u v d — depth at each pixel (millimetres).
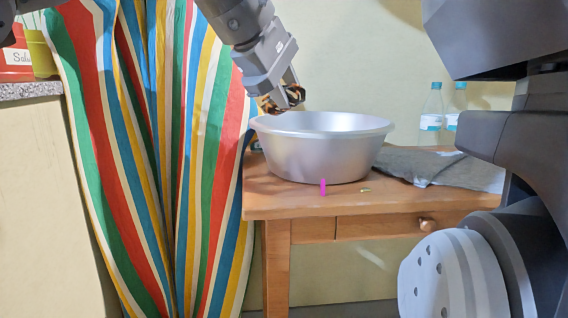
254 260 1168
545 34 99
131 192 915
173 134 921
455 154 859
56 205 726
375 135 627
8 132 587
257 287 1207
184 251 981
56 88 717
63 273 745
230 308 988
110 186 898
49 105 712
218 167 828
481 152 179
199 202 900
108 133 858
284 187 672
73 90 771
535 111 136
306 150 637
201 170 852
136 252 986
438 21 170
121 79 812
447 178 723
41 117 683
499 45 127
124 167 889
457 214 690
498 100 1089
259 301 1228
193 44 773
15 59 613
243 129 830
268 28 413
